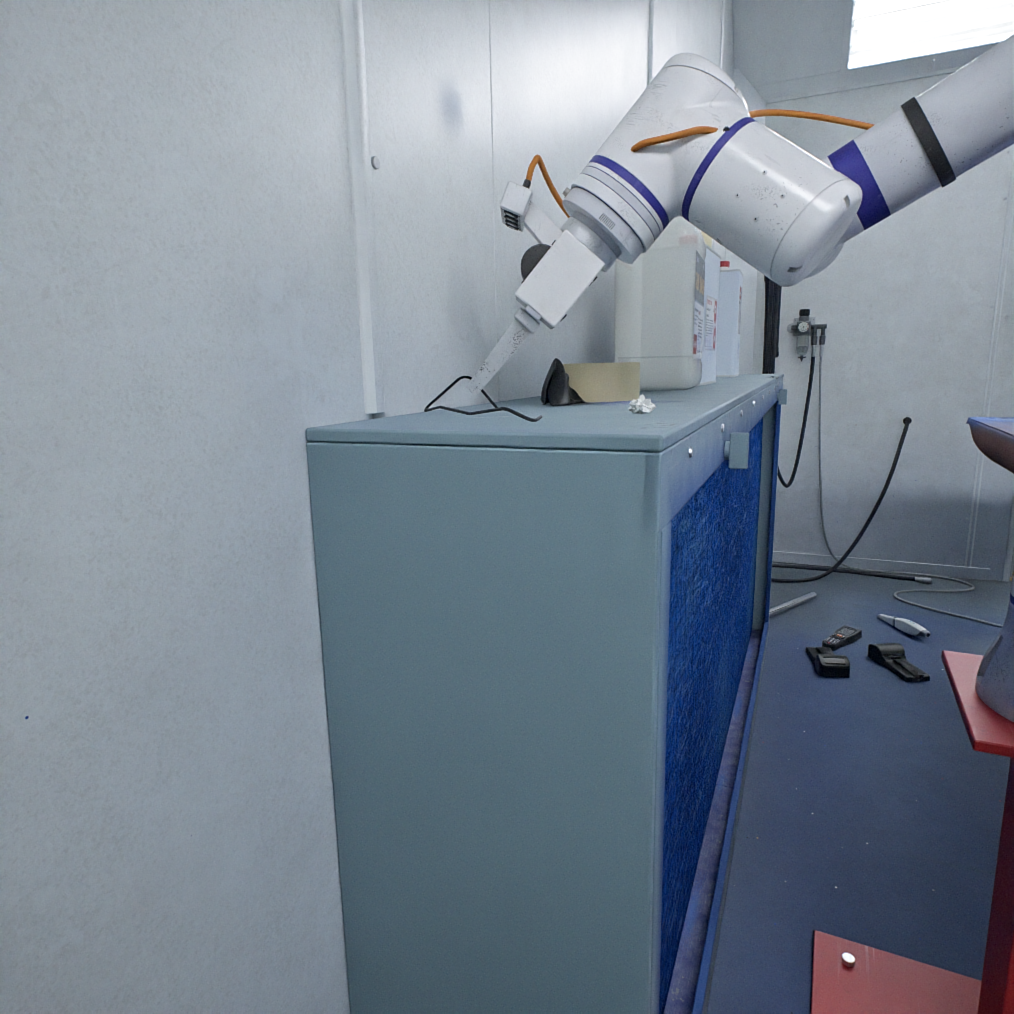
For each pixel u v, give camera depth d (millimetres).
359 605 589
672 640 876
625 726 510
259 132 515
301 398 574
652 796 514
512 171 932
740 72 2918
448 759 582
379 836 631
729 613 1583
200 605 490
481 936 605
